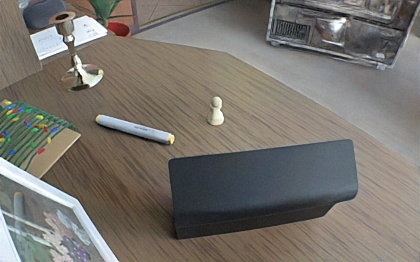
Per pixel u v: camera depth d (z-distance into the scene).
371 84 1.344
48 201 0.235
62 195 0.266
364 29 1.318
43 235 0.180
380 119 1.157
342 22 1.324
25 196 0.201
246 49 1.527
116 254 0.261
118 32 1.319
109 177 0.326
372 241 0.273
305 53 1.525
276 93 0.447
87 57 0.516
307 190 0.217
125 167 0.338
